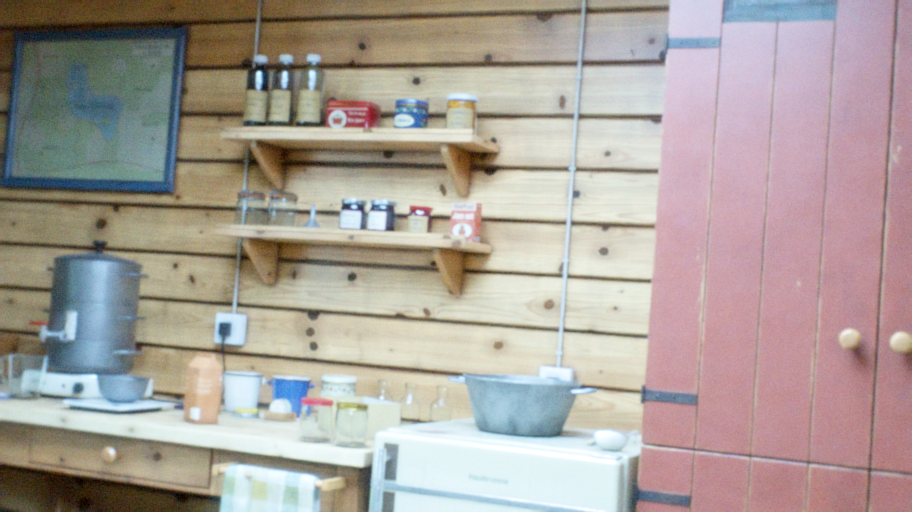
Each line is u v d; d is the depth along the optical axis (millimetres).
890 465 2376
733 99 2545
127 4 3883
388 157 3485
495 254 3337
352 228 3378
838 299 2435
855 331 2384
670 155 2588
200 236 3713
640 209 3188
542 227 3290
